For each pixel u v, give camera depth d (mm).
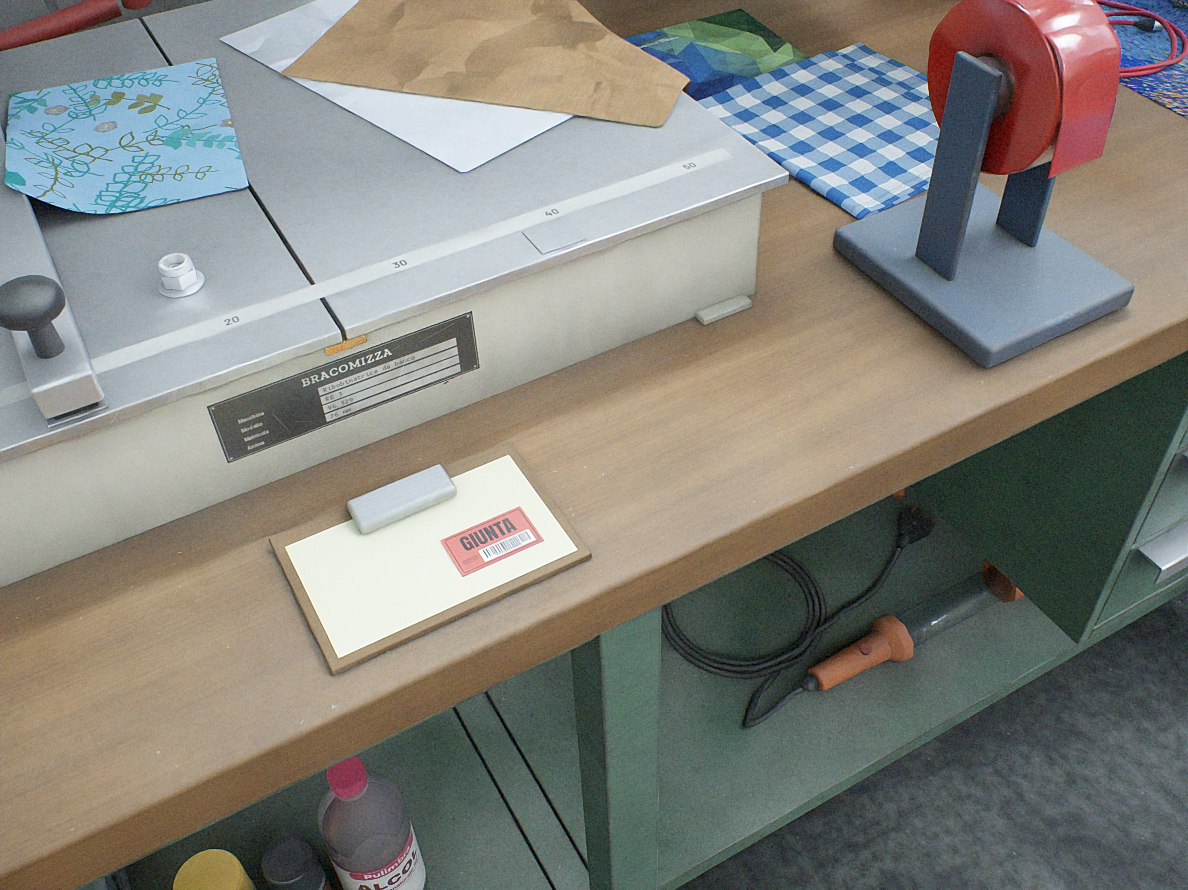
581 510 658
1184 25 1064
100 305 644
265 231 692
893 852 1419
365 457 694
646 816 882
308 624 606
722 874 1406
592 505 661
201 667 589
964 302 750
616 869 916
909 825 1444
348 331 625
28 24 977
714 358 750
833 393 723
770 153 911
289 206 710
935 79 727
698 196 706
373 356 660
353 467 688
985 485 1213
